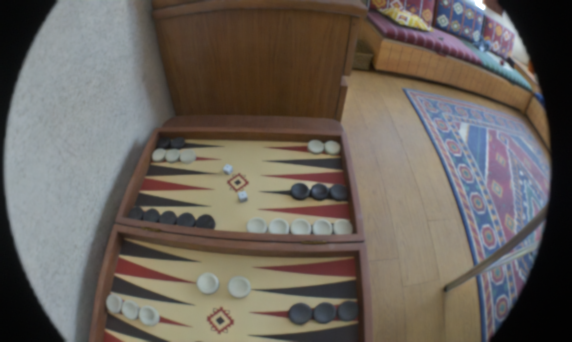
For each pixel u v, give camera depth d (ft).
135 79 1.363
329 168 1.355
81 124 0.898
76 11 0.645
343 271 0.984
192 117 1.665
